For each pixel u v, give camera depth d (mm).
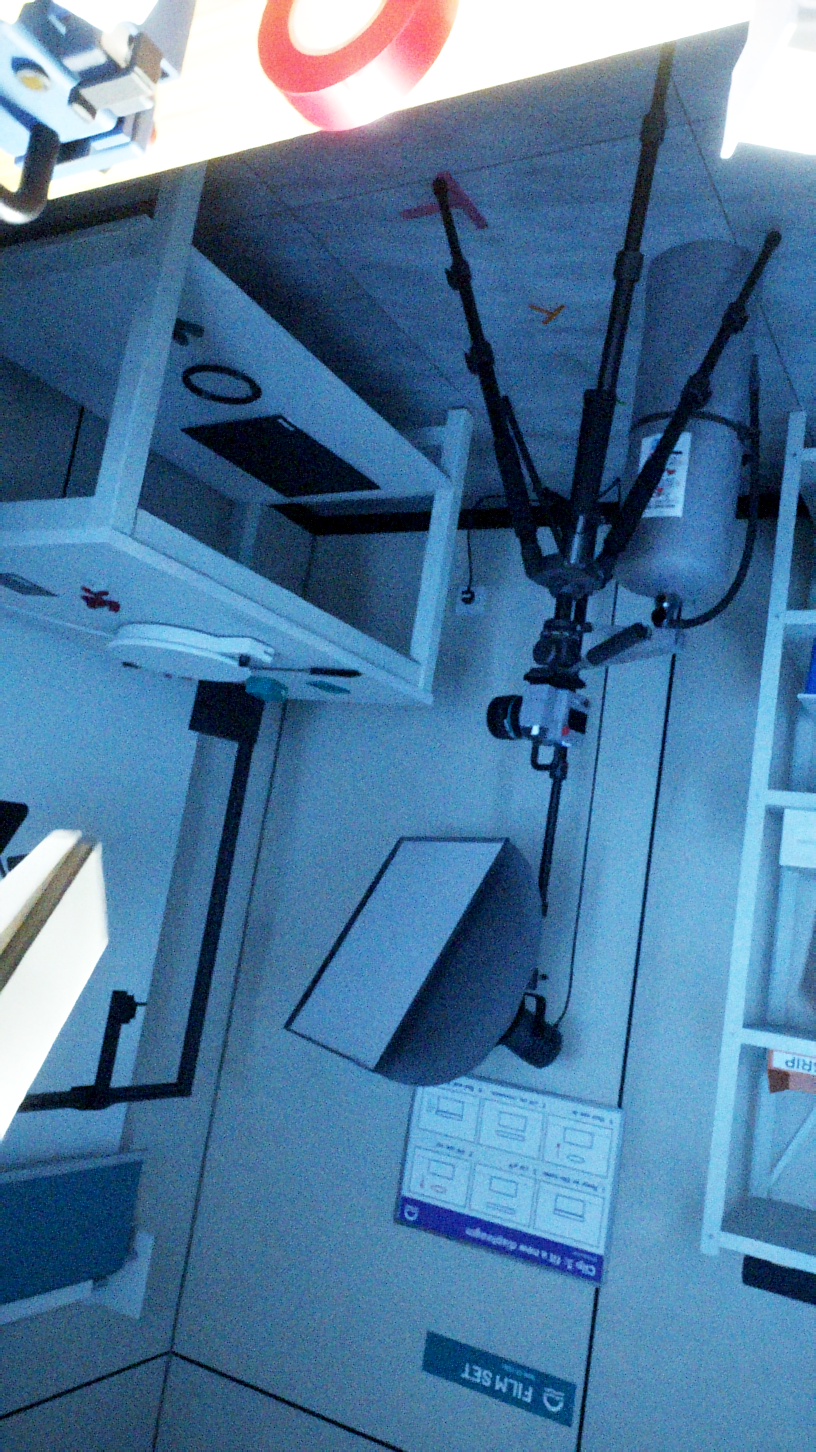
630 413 2660
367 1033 2360
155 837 3014
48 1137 2749
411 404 2791
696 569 1889
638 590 1990
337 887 3378
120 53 375
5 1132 2633
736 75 348
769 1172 2642
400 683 2544
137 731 2931
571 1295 2796
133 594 2047
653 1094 2807
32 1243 2606
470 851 2509
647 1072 2825
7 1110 90
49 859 104
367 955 2617
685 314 1964
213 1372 3227
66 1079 2790
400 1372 2962
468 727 3283
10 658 2562
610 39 436
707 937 2827
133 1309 2934
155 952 3041
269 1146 3297
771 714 2407
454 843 2604
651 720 3020
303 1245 3176
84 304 2097
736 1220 2350
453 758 3284
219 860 2827
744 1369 2577
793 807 2369
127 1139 3102
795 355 2300
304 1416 3064
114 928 2901
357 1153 3158
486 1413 2833
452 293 2269
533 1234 2863
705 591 1952
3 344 2315
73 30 372
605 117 1721
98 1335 3046
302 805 3504
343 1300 3083
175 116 518
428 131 1812
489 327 2376
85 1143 2858
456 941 2301
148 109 418
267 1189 3270
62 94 391
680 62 1592
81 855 106
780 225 1907
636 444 1978
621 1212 2782
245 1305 3222
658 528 1900
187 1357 3278
